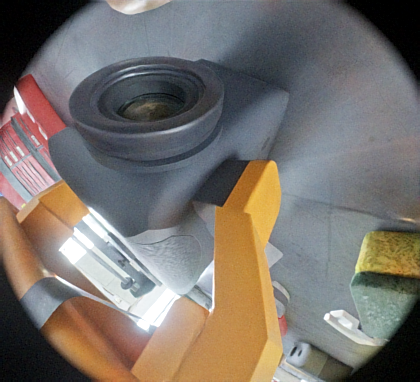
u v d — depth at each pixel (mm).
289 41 63
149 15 87
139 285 841
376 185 77
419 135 55
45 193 77
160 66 53
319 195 100
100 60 137
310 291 180
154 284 819
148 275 744
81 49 142
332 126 74
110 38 114
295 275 176
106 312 53
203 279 502
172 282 85
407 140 59
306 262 150
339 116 70
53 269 71
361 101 62
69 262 74
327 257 130
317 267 145
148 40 98
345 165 81
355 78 58
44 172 1718
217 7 68
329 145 80
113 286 2640
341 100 66
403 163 65
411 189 68
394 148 64
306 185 101
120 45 113
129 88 50
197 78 50
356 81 59
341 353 261
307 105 74
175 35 87
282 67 70
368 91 58
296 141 88
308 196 105
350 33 50
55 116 319
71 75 185
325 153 83
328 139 78
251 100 61
